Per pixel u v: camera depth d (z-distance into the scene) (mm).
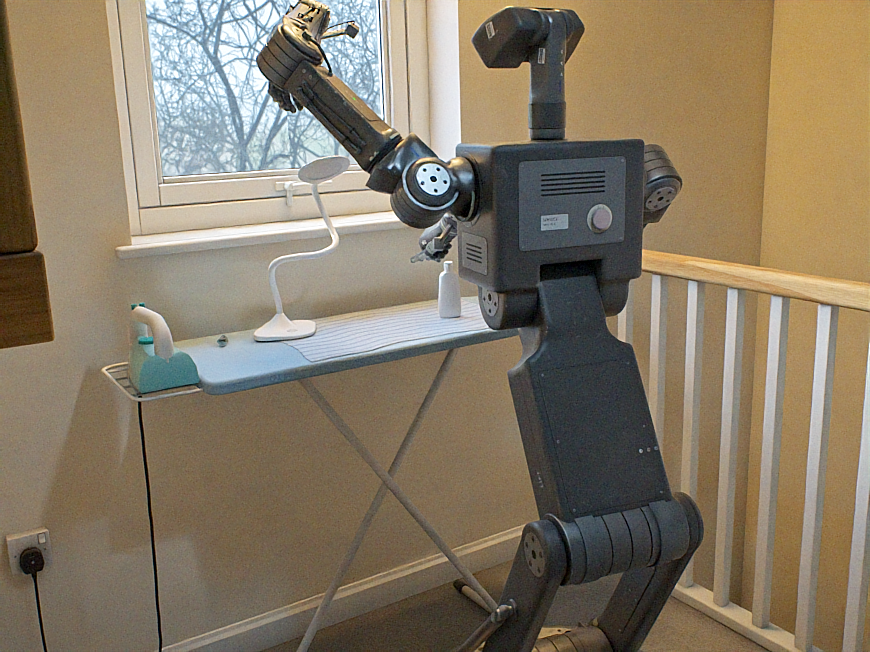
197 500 2197
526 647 1513
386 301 2391
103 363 2012
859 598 2063
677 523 1442
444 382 2546
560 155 1437
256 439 2255
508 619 1543
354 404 2395
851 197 2890
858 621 2077
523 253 1449
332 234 2072
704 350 3144
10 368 1907
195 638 2255
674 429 3133
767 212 3166
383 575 2542
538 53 1475
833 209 2950
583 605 2524
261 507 2298
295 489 2343
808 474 2128
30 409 1944
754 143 3091
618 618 1698
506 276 1447
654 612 1599
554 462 1420
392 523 2535
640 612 1623
